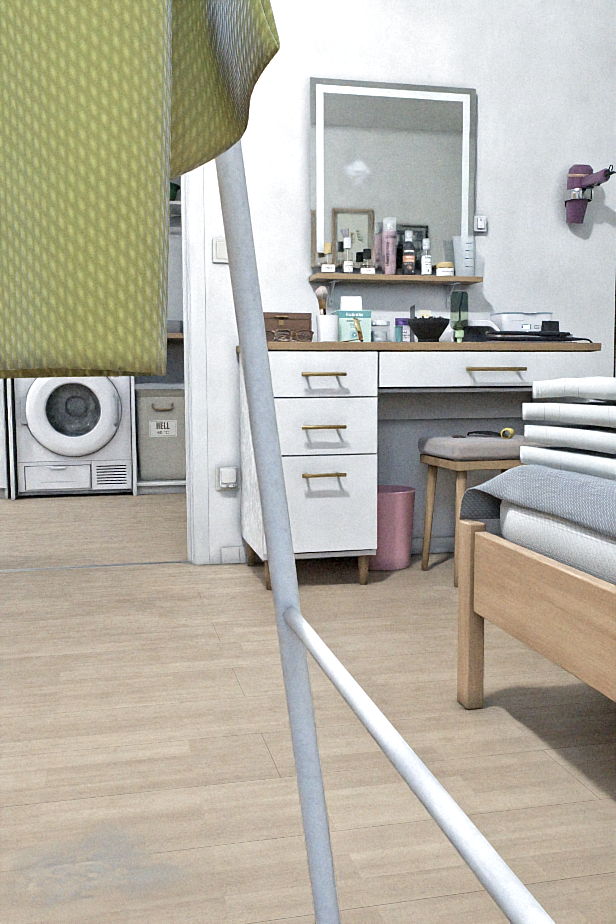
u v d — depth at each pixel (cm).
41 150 28.7
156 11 29.2
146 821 136.6
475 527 177.2
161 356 29.8
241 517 316.0
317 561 322.0
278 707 182.5
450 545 336.6
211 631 235.9
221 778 150.9
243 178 44.2
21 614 253.2
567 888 118.6
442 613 252.6
